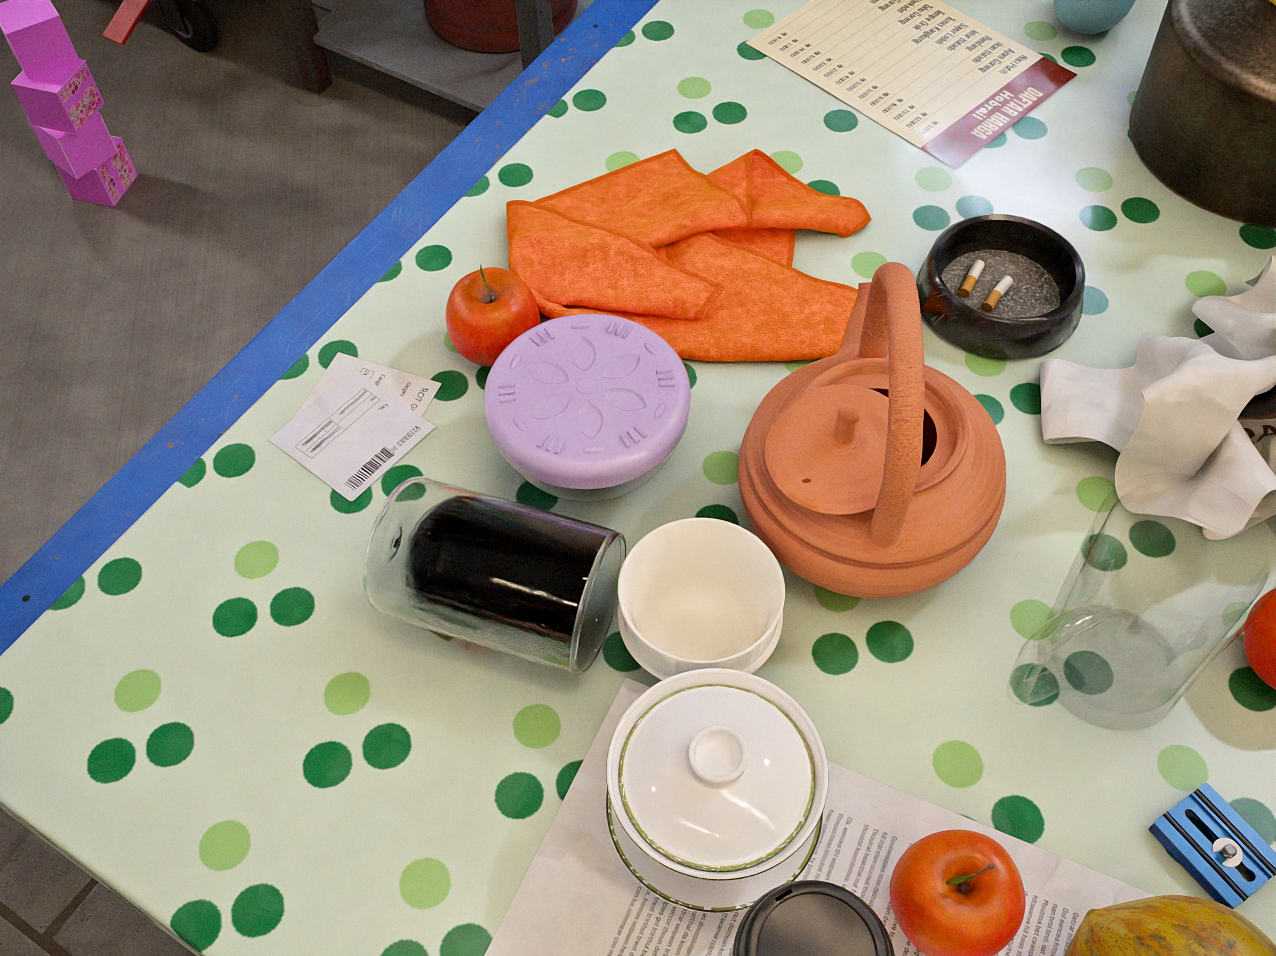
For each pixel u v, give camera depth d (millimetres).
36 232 1962
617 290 835
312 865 640
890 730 673
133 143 2074
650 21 1025
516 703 687
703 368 817
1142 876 626
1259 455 702
